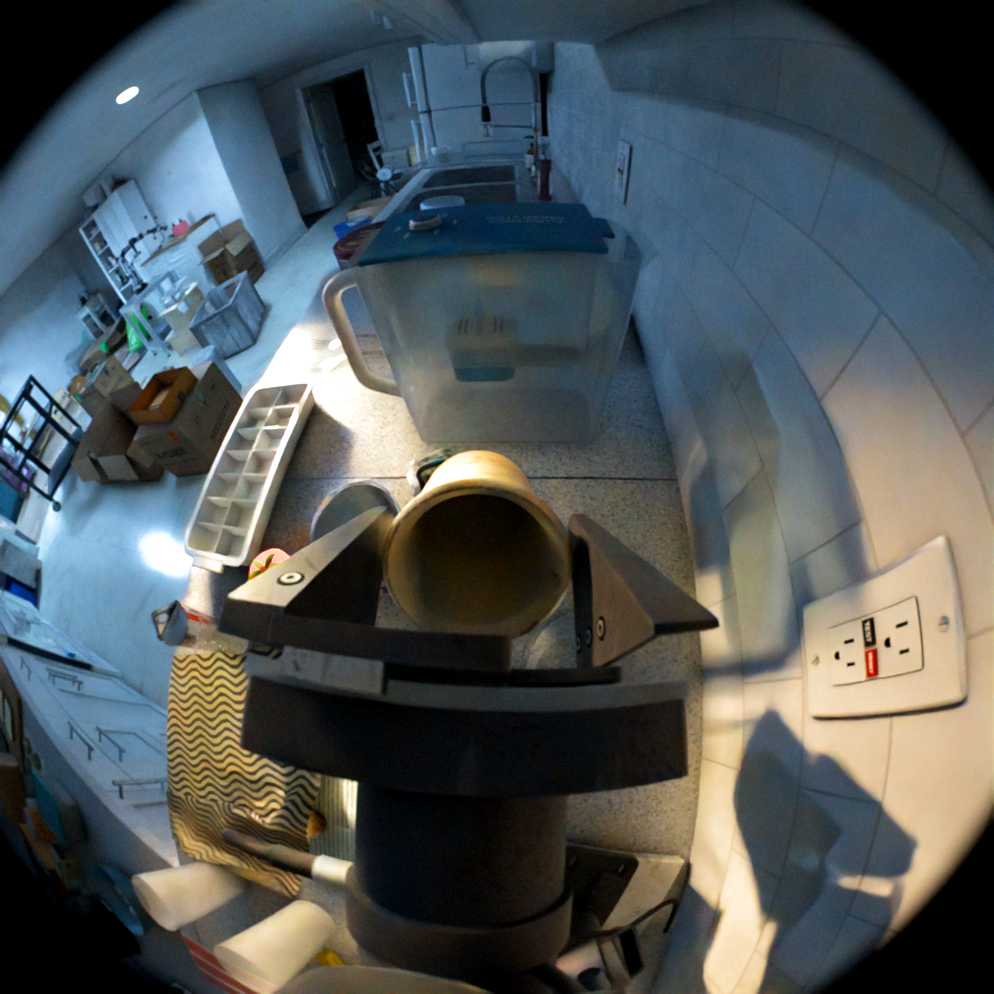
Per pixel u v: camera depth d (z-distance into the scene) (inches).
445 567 8.40
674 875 7.22
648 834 8.83
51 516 66.76
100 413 54.77
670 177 10.79
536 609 6.59
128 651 45.91
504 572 8.42
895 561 3.75
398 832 2.08
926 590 2.75
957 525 2.23
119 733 20.76
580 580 5.65
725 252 8.78
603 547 4.85
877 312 3.53
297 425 17.56
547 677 3.39
